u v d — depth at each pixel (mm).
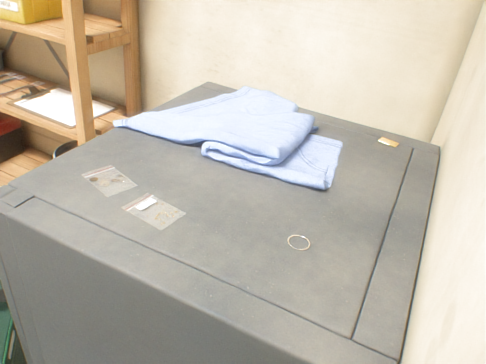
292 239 451
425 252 439
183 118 665
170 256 411
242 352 362
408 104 1104
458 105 678
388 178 585
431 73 1045
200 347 387
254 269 407
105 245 412
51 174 503
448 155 559
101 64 1508
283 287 391
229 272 400
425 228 517
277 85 1242
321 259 430
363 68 1112
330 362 331
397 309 385
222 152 566
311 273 411
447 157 562
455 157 477
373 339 354
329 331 356
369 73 1111
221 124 626
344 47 1108
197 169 549
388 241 467
